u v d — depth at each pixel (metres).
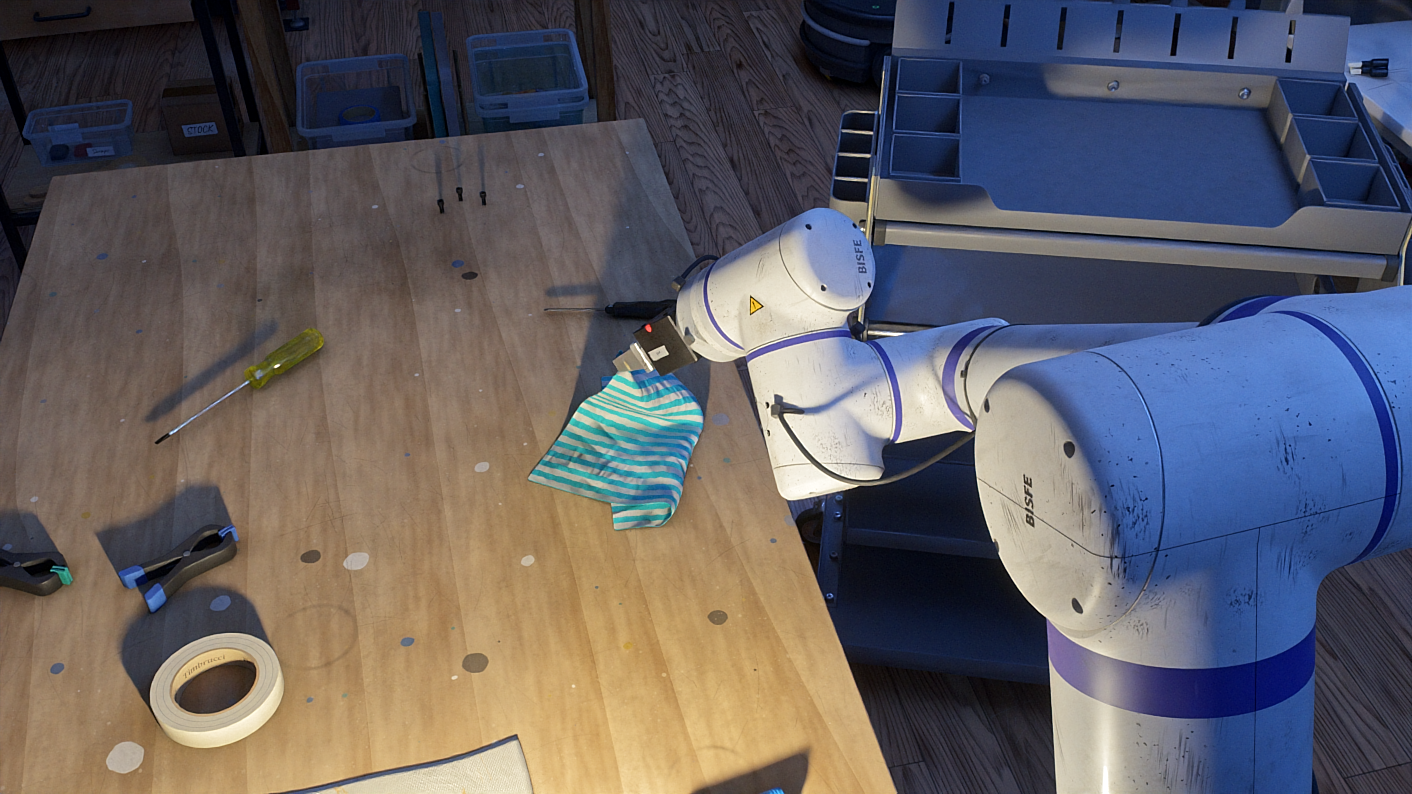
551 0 4.572
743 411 1.566
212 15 4.461
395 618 1.320
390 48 4.276
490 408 1.571
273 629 1.310
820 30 3.985
